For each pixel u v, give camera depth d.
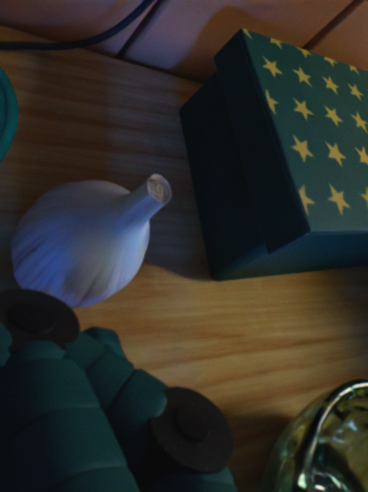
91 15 0.275
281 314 0.249
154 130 0.278
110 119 0.262
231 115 0.247
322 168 0.220
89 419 0.067
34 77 0.248
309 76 0.273
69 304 0.164
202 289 0.229
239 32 0.260
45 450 0.061
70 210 0.170
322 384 0.237
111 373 0.078
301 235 0.190
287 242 0.195
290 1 0.298
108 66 0.288
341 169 0.230
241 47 0.255
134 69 0.301
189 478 0.067
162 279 0.220
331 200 0.208
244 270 0.231
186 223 0.249
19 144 0.219
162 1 0.281
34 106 0.237
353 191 0.224
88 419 0.067
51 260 0.160
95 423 0.068
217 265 0.233
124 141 0.258
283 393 0.221
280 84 0.246
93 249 0.164
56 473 0.058
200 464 0.069
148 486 0.069
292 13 0.307
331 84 0.285
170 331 0.206
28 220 0.171
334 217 0.201
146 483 0.069
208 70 0.337
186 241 0.242
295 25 0.317
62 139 0.235
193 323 0.215
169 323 0.208
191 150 0.277
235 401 0.204
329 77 0.289
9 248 0.187
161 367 0.194
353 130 0.264
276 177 0.209
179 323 0.211
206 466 0.069
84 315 0.189
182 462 0.068
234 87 0.251
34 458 0.060
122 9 0.276
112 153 0.248
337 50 0.350
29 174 0.212
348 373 0.252
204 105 0.278
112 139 0.254
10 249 0.187
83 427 0.065
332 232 0.197
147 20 0.292
